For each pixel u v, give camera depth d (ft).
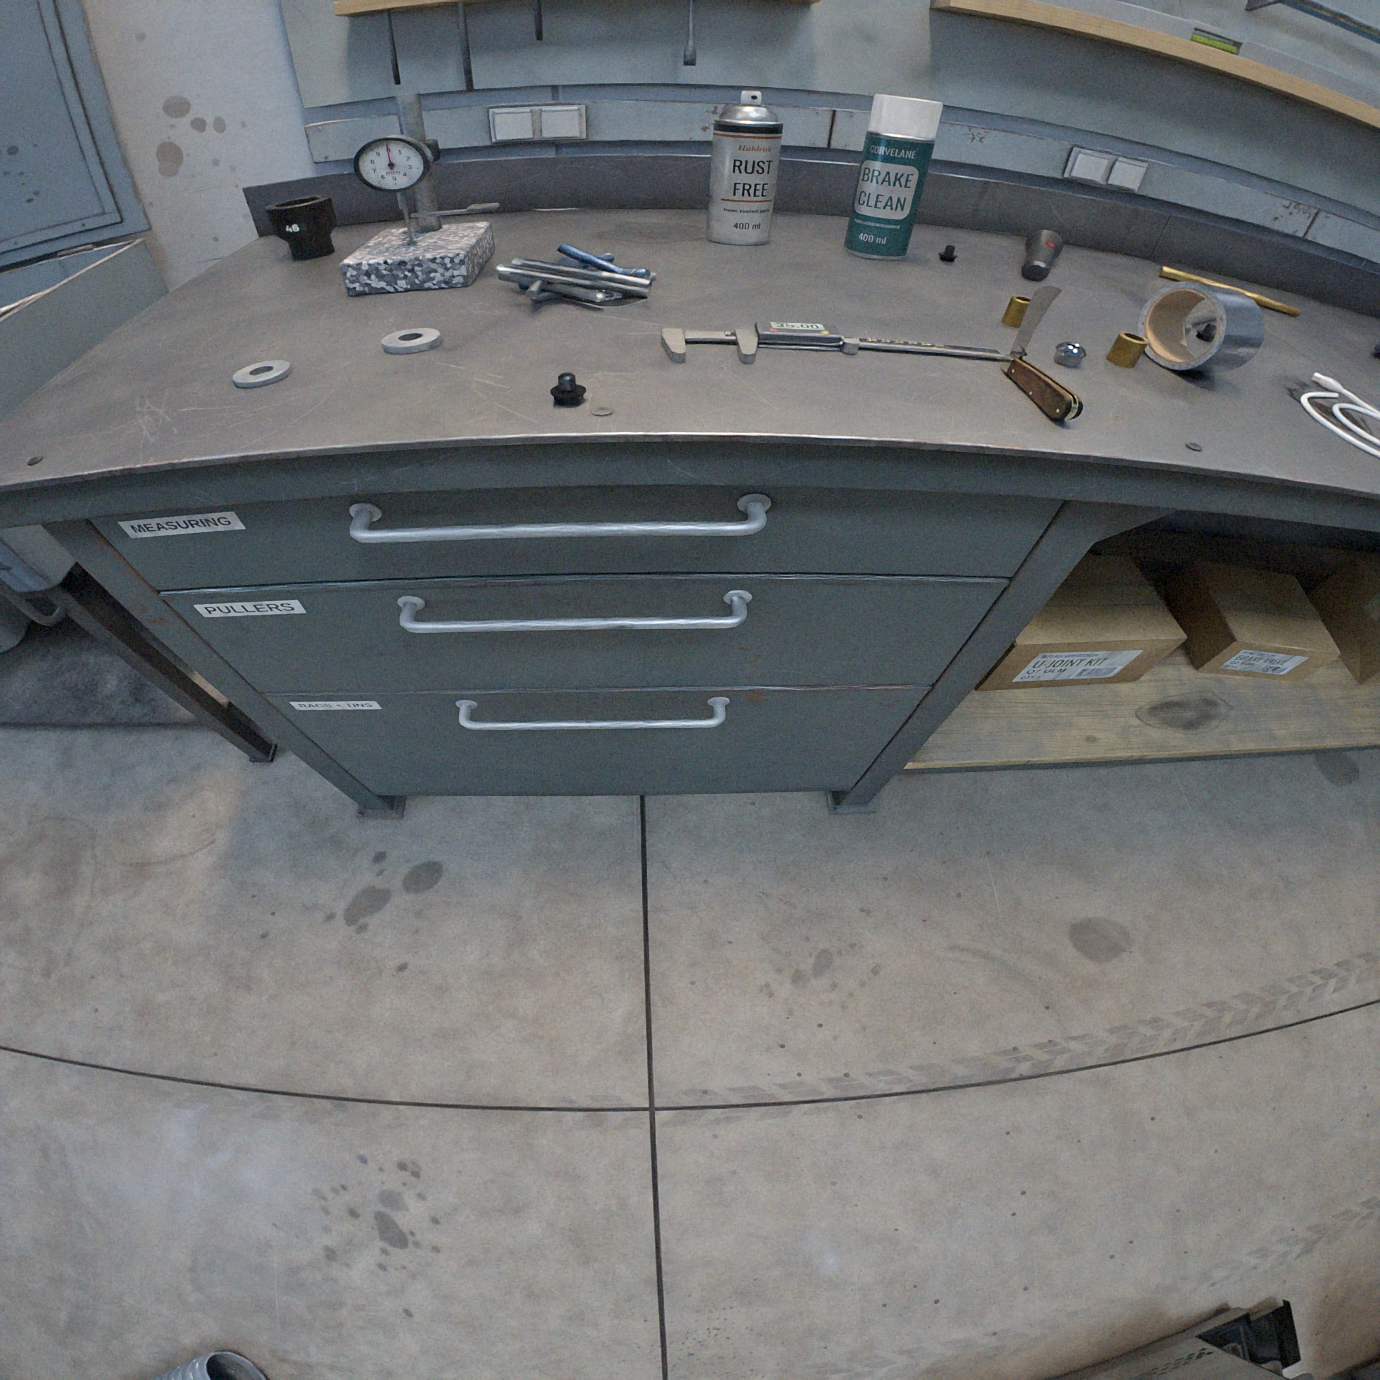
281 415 1.293
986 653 2.278
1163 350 1.626
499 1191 2.558
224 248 2.494
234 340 1.574
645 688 2.434
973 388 1.419
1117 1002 3.153
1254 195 2.110
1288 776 4.028
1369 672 3.574
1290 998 3.097
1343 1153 2.469
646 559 1.759
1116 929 3.412
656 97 2.020
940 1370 1.942
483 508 1.552
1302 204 2.093
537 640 2.107
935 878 3.613
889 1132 2.775
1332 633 3.827
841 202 2.408
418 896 3.476
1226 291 1.369
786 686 2.455
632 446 1.308
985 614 2.068
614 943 3.367
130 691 3.525
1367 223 2.171
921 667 2.336
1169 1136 2.670
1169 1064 2.920
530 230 2.193
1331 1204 2.282
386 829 3.705
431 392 1.337
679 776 3.263
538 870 3.599
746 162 1.757
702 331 1.503
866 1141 2.750
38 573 2.063
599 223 2.258
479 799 3.844
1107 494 1.430
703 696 2.493
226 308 1.752
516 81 1.868
